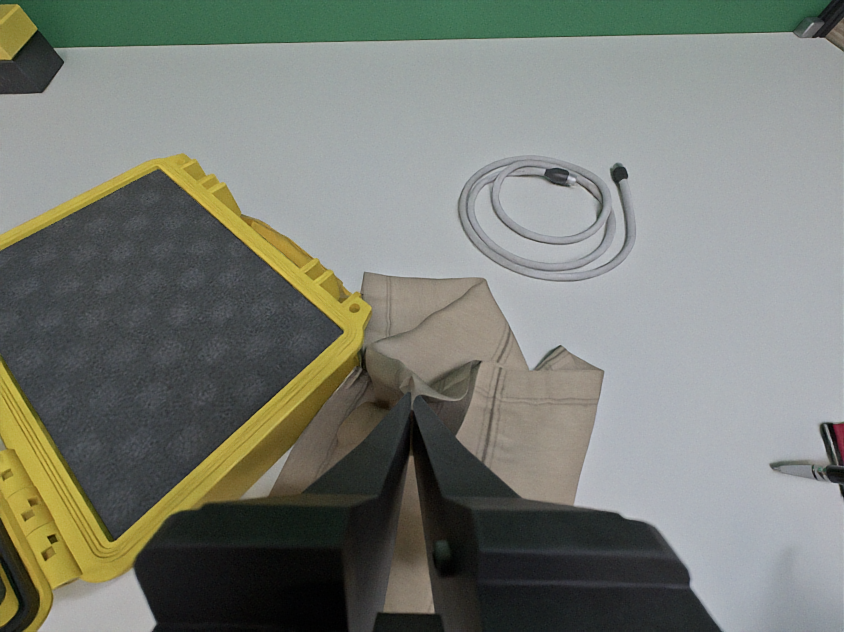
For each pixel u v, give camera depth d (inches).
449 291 9.80
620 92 15.52
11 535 4.66
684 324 9.77
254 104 14.36
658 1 16.97
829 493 7.74
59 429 5.59
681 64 16.88
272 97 14.64
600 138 13.84
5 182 11.79
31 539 4.68
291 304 6.83
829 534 7.36
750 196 12.42
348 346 6.37
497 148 13.37
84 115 13.70
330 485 2.73
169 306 6.73
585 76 16.11
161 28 15.87
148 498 5.14
